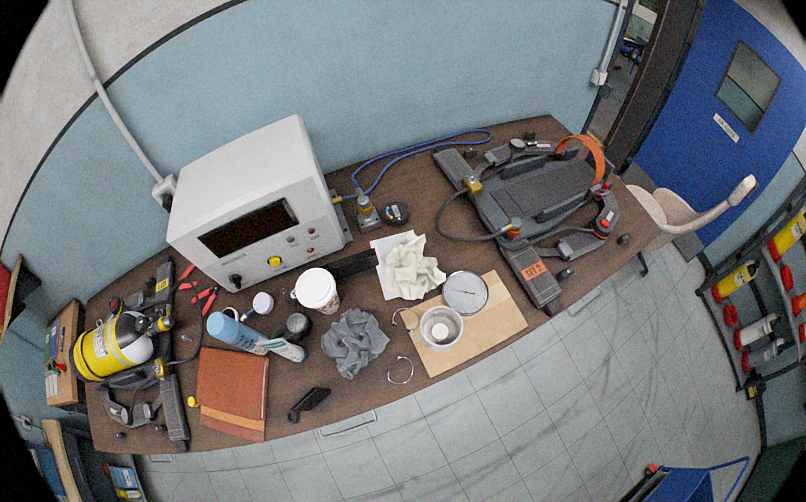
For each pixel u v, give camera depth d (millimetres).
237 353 559
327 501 953
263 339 570
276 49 495
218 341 591
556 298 631
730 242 1235
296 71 570
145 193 561
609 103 2971
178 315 621
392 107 798
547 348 1393
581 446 1061
